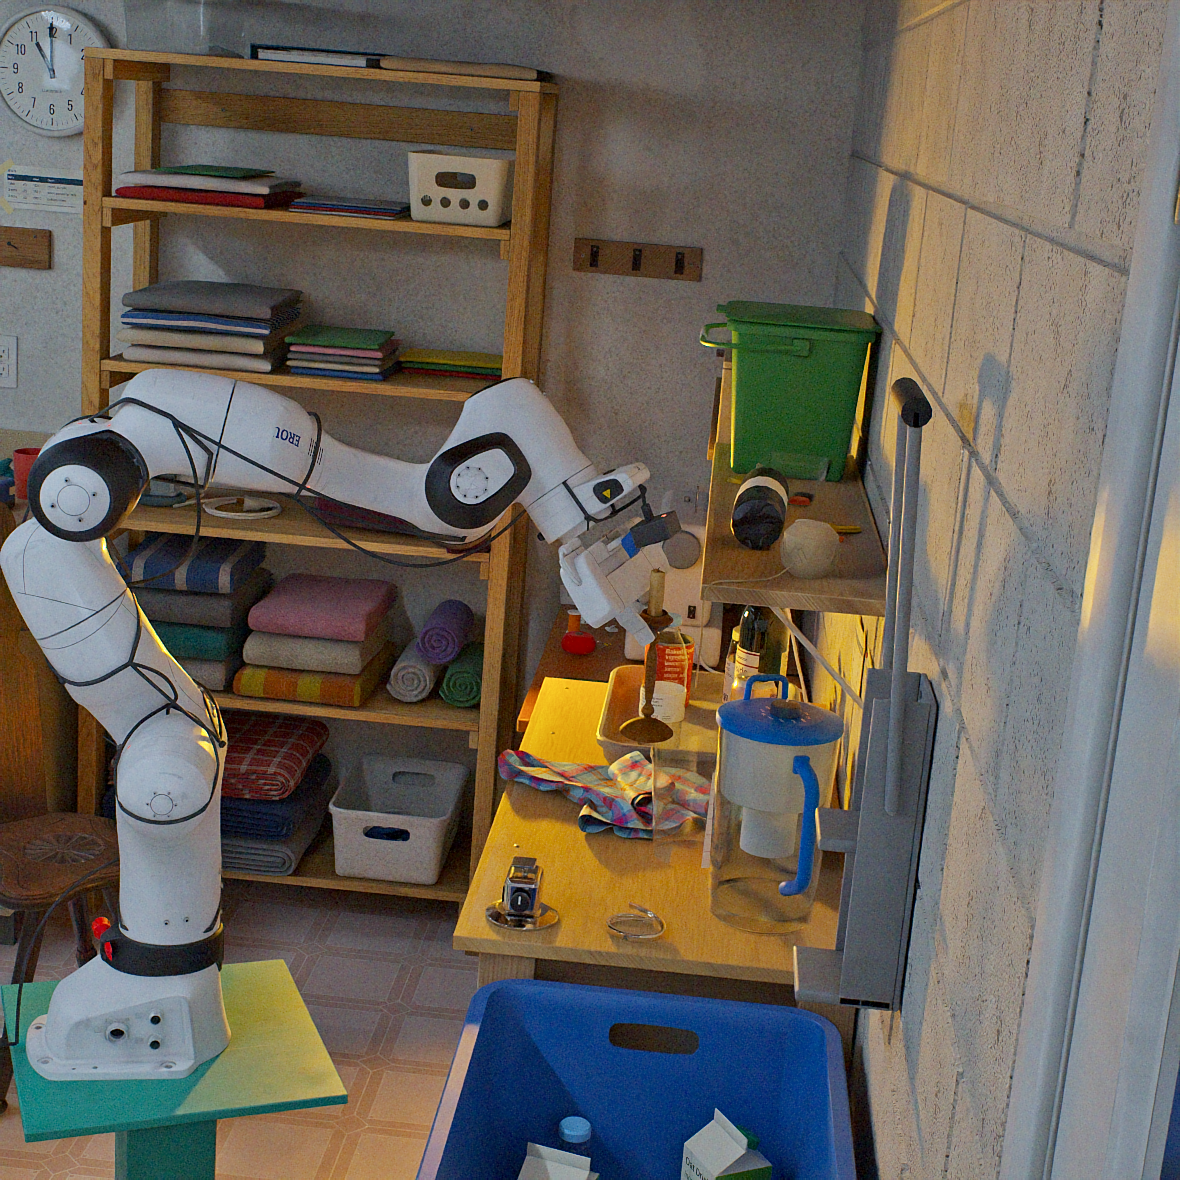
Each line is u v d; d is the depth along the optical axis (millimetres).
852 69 3881
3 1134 3217
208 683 3931
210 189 3681
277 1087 2067
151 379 1937
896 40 2935
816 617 3587
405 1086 3472
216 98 3979
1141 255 951
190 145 4028
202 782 1967
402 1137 3303
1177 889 870
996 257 1588
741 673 2753
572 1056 2088
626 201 3983
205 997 2104
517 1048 2091
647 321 4040
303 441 1976
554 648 3639
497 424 2001
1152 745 900
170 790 1948
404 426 4138
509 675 4188
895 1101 1742
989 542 1472
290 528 3876
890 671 1773
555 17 3904
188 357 3758
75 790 4171
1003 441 1456
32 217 4093
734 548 2262
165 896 2051
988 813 1366
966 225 1815
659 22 3890
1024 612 1282
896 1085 1741
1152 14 1055
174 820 1956
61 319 4142
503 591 3814
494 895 2233
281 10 3945
